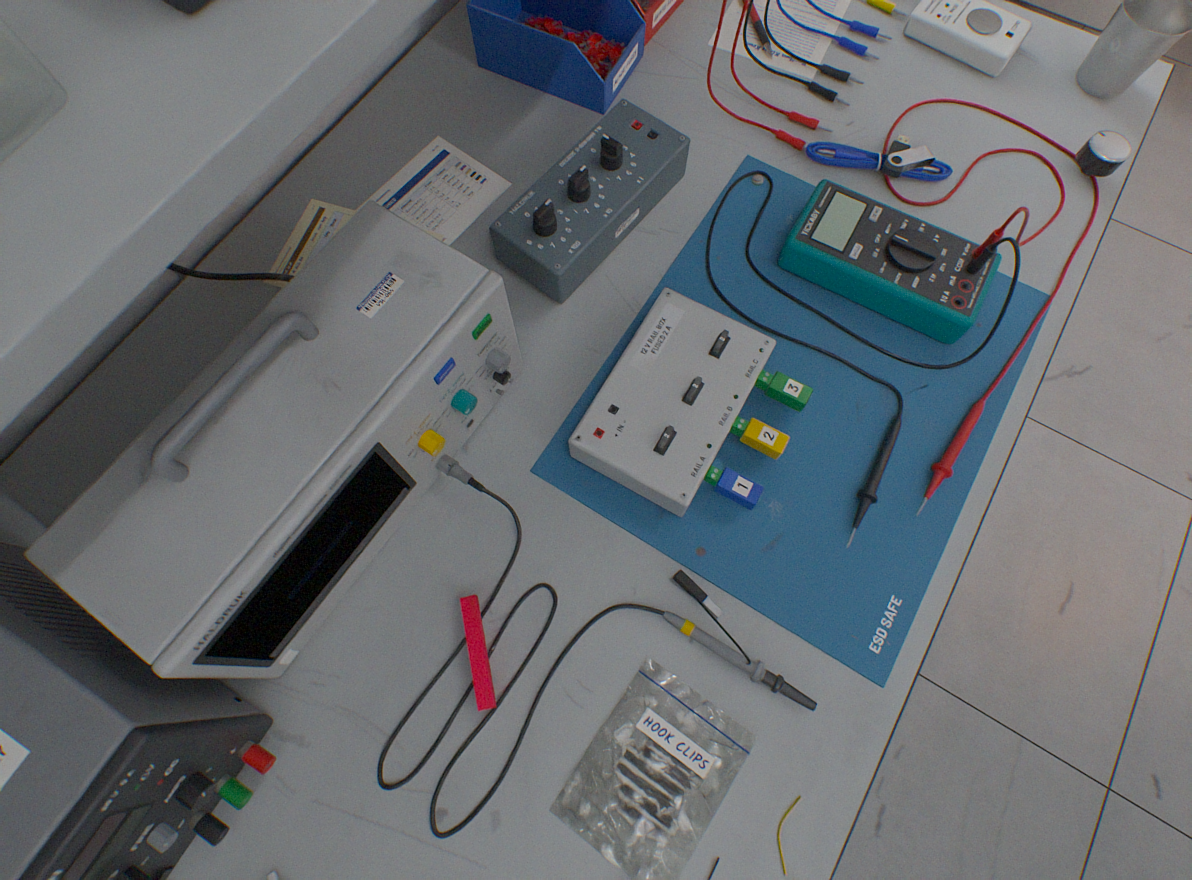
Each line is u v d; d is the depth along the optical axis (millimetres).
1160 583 1285
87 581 395
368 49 291
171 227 251
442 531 562
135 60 269
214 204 262
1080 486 1355
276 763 498
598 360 619
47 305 227
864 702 512
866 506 552
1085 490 1352
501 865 474
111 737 360
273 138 271
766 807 486
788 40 766
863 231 614
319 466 422
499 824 483
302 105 275
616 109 657
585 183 604
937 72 748
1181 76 1759
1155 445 1386
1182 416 1410
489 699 499
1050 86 739
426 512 568
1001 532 1322
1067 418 1409
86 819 347
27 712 365
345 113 750
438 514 567
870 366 613
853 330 627
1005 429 592
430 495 573
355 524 479
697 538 556
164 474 402
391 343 452
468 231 673
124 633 384
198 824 452
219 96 262
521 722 508
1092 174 673
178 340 629
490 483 577
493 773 495
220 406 436
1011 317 631
